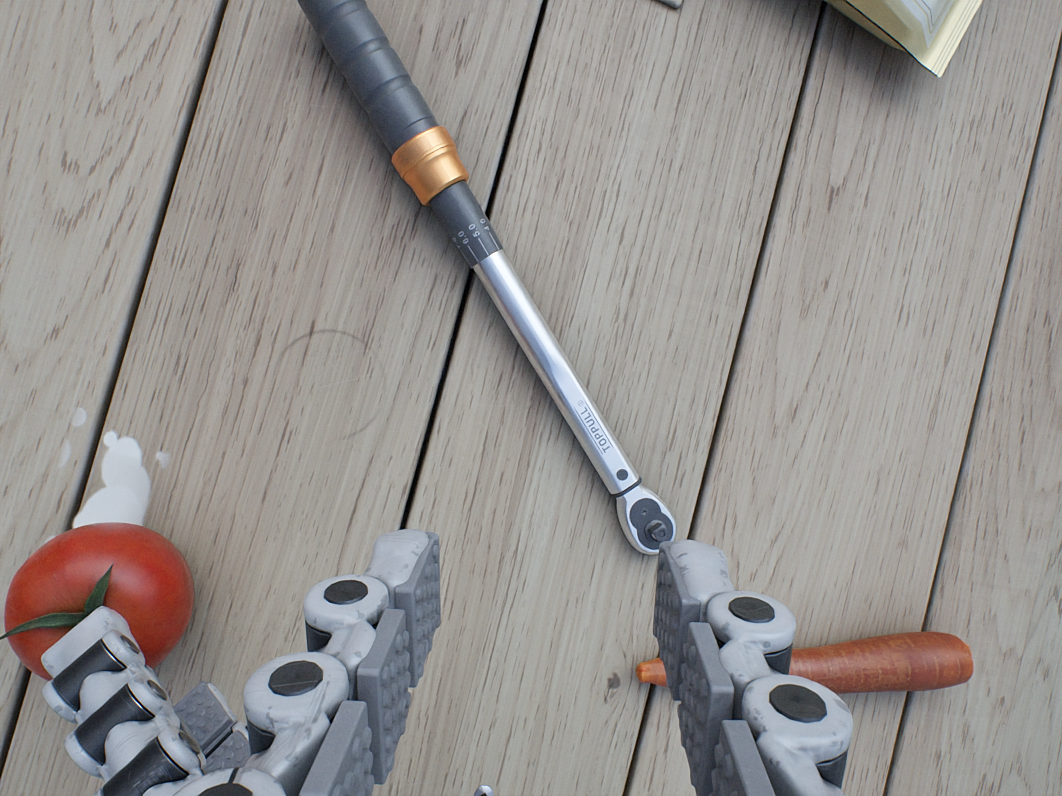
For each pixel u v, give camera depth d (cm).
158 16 32.5
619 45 36.0
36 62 31.7
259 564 33.1
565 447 35.5
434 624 15.3
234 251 33.0
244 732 26.6
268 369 33.2
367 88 31.4
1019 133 39.7
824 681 35.2
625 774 35.9
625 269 36.0
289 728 10.0
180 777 18.6
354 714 10.2
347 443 33.8
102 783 32.0
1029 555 39.7
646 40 36.3
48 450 31.7
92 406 32.0
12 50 31.6
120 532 28.9
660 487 36.3
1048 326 40.0
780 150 37.4
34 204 31.7
